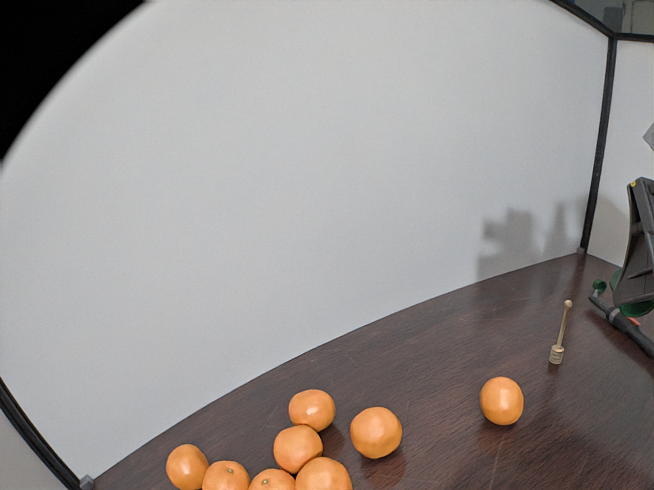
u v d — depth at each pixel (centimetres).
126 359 33.5
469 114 47.6
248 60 21.6
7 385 19.1
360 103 35.6
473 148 53.4
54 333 23.1
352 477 39.5
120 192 21.8
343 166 41.2
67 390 27.5
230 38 17.8
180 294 35.5
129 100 15.2
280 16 19.1
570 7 36.3
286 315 50.0
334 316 56.8
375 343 58.4
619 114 64.7
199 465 34.5
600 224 90.5
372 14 25.3
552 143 64.4
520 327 63.2
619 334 64.0
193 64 17.5
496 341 59.5
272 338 50.4
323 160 38.5
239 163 30.9
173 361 39.5
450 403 48.4
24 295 17.4
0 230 10.7
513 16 35.4
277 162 34.4
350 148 39.9
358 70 31.5
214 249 35.8
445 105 43.8
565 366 55.4
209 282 37.9
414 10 27.6
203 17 13.3
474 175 57.8
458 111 46.0
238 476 33.6
